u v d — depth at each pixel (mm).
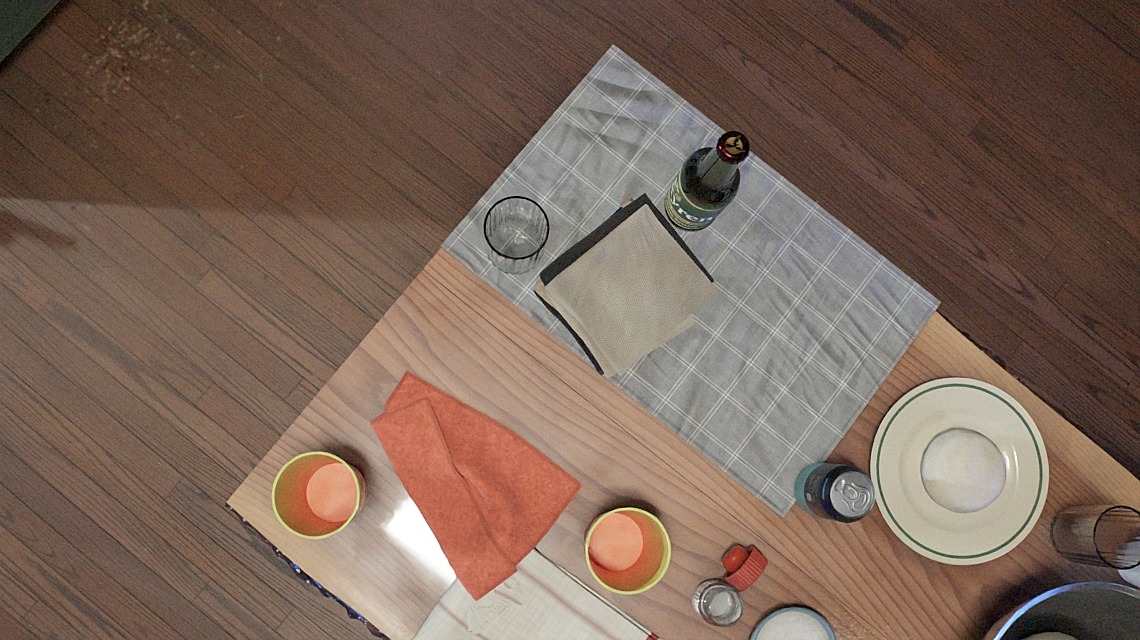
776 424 1144
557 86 2156
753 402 1146
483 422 1116
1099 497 1165
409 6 2155
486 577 1063
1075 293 2187
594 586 1103
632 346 1132
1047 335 2168
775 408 1147
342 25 2137
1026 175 2217
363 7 2146
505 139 2130
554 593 1090
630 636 1092
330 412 1106
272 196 2071
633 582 1025
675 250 1156
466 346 1129
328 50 2126
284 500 1001
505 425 1120
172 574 1946
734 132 950
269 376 2018
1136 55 2285
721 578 1116
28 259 2010
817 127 2192
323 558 1083
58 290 2007
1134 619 1073
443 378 1122
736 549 1089
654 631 1101
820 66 2214
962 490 1099
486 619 1068
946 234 2181
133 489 1963
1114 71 2274
